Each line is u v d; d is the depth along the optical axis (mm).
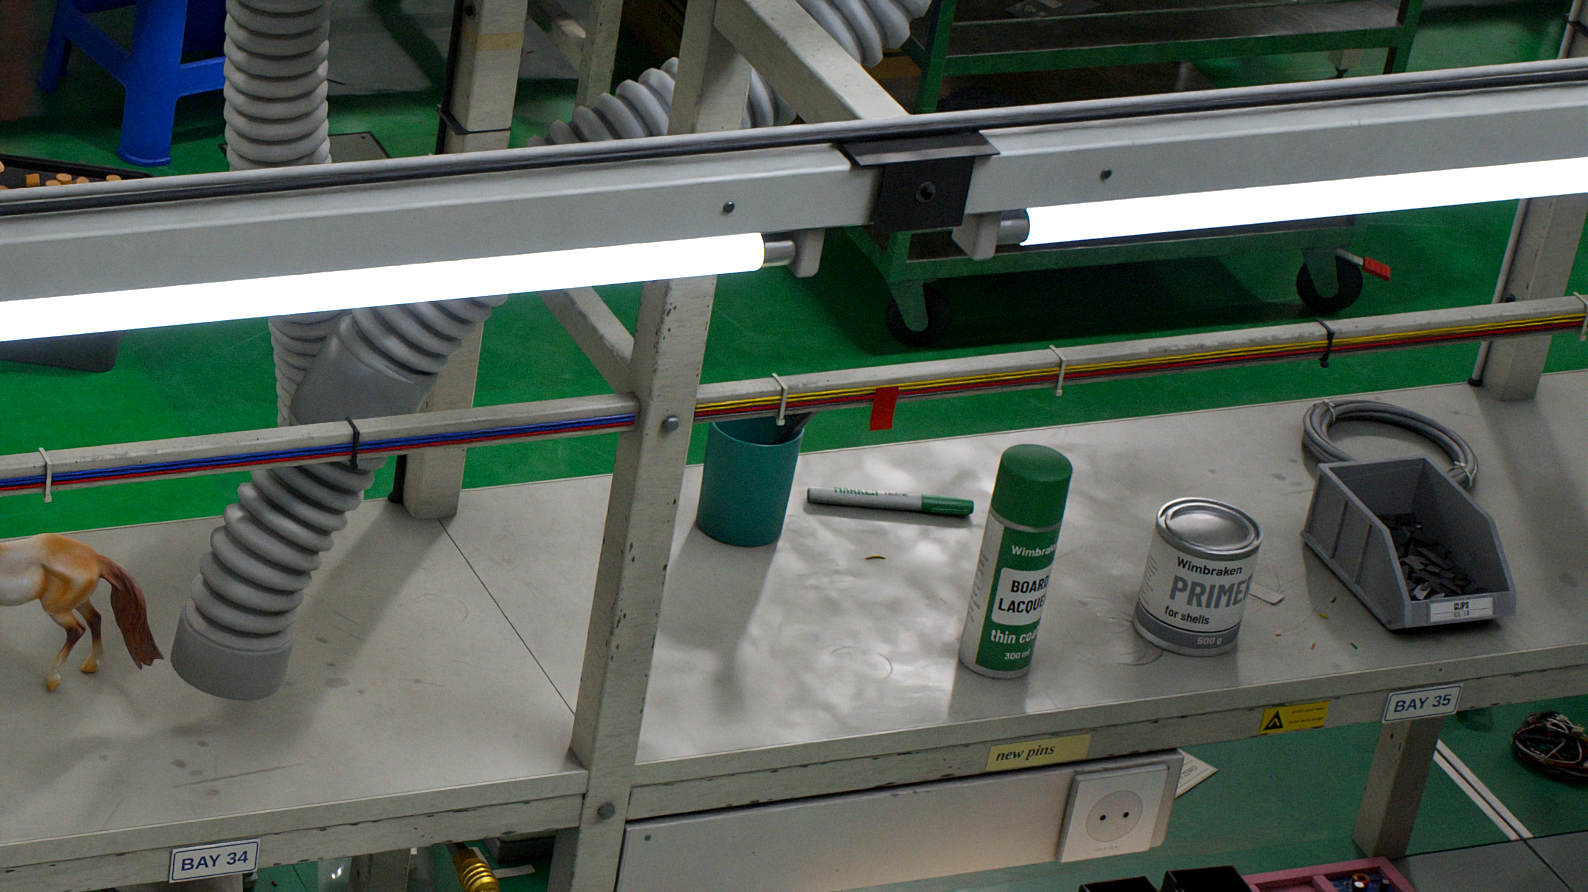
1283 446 3920
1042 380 3360
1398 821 4266
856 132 2854
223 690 3394
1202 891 4201
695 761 3450
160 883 3886
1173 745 3597
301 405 3333
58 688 3469
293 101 3548
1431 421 3941
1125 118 2923
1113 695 3562
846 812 3524
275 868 4152
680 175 2810
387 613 3592
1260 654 3629
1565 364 6839
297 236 2740
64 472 3139
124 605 3432
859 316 6817
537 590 3637
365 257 2763
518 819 3428
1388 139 2959
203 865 3356
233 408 6453
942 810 3554
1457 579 3698
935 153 2852
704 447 6449
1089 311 6880
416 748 3432
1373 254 7107
